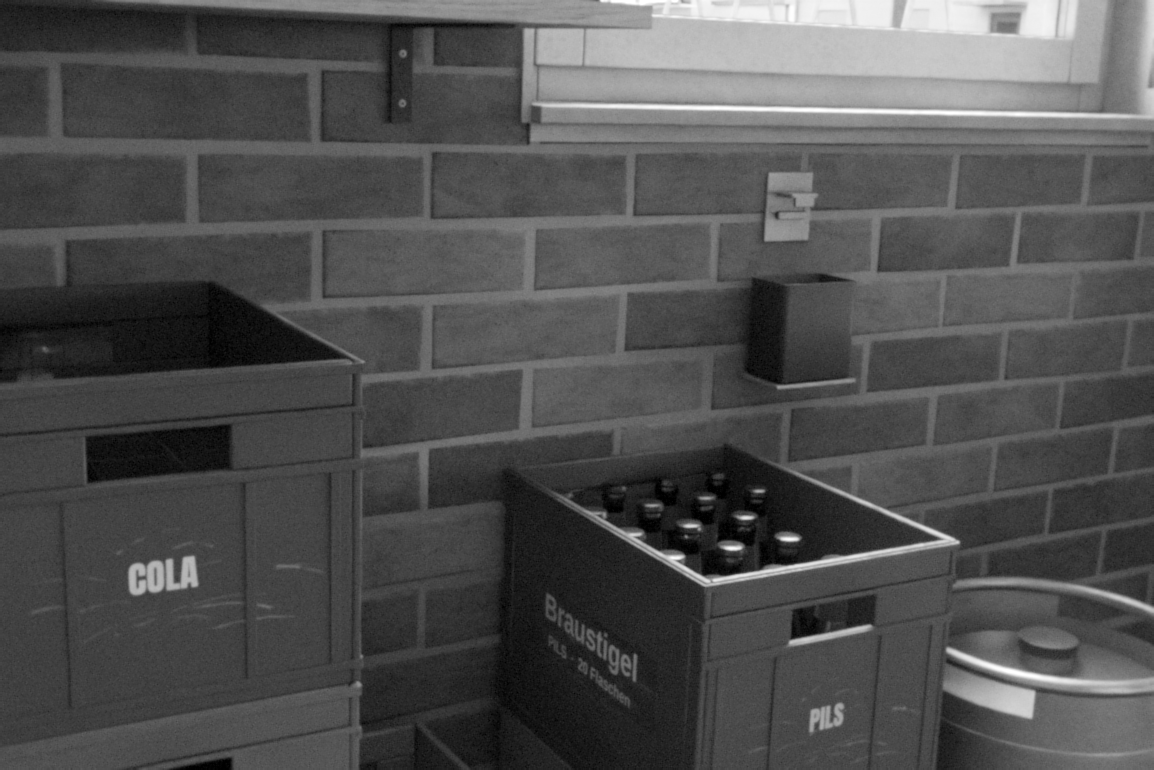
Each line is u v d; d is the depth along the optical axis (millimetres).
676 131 1675
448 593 1656
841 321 1759
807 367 1747
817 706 1389
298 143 1464
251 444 1049
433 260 1562
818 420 1879
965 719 1724
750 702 1346
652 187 1679
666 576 1348
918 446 1982
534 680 1606
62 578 1003
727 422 1806
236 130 1429
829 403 1886
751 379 1770
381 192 1518
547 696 1581
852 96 1904
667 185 1689
